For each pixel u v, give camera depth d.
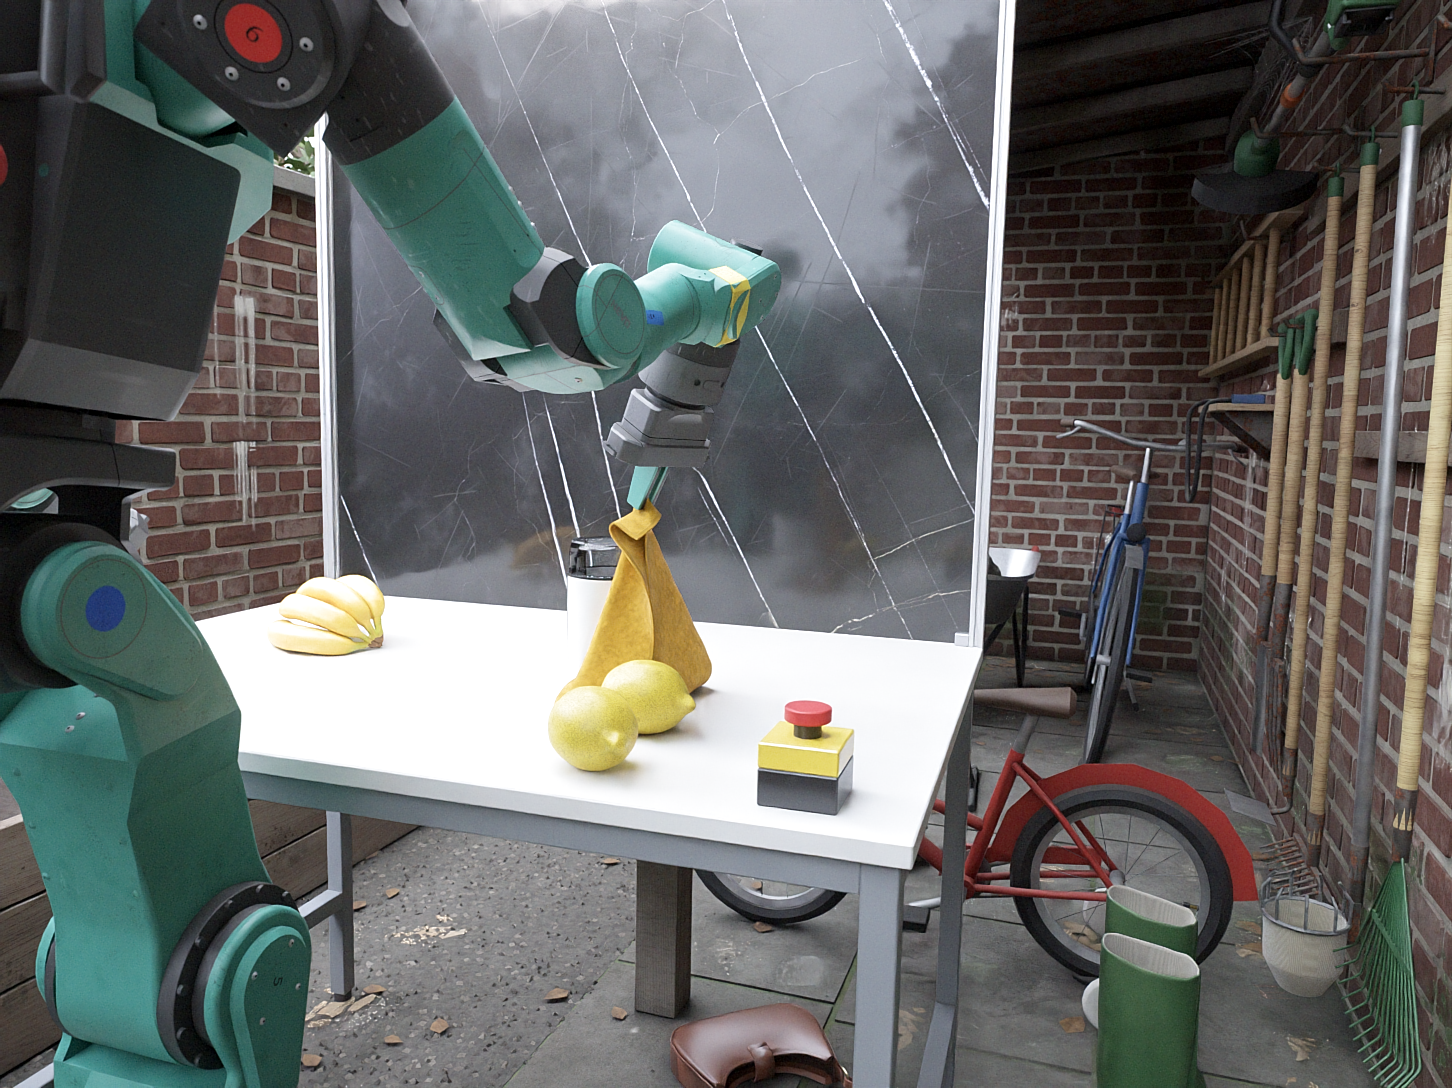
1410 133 1.627
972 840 2.690
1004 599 3.719
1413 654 1.460
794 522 1.574
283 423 3.119
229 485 2.936
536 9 1.614
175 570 2.775
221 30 0.568
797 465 1.563
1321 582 2.374
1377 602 1.707
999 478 4.766
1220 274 3.860
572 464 1.674
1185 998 1.354
